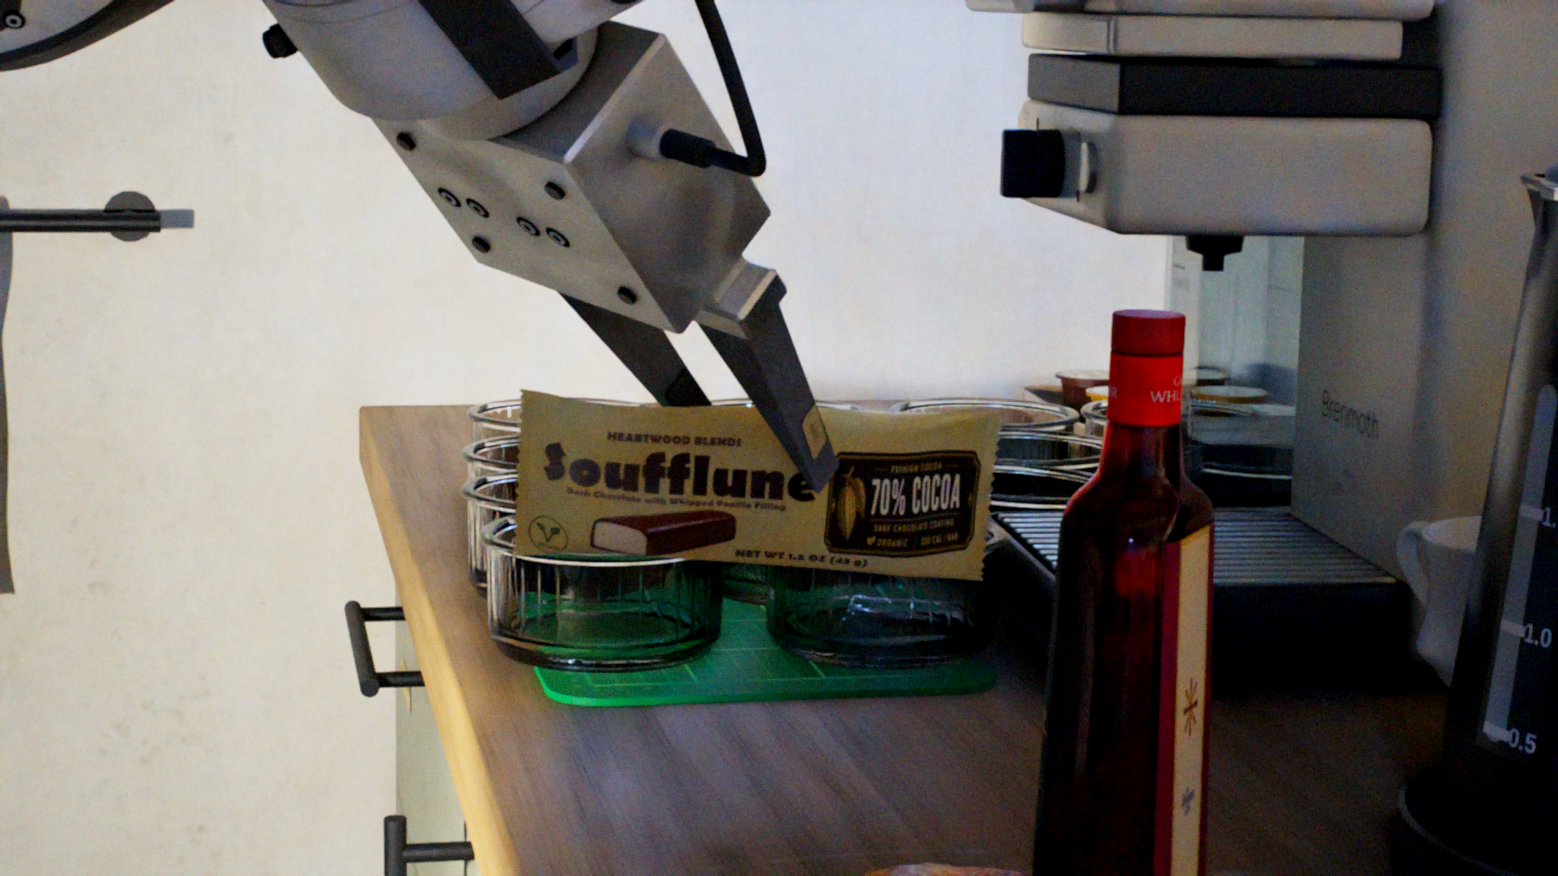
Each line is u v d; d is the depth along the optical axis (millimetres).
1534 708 762
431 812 1416
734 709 1002
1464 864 771
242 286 1694
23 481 1686
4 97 1647
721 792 897
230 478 1712
